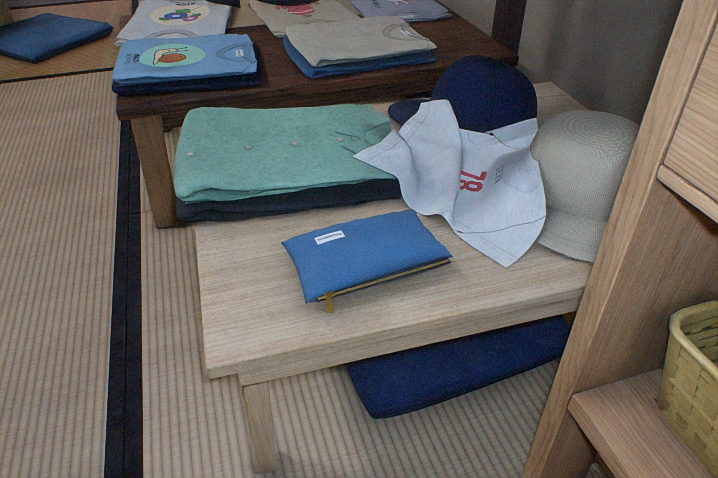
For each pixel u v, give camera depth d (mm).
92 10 2587
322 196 813
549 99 1089
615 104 1039
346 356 653
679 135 376
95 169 1490
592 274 496
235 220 789
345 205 804
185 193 748
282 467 828
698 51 349
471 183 855
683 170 379
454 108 941
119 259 1200
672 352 503
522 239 735
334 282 642
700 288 521
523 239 735
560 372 581
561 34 1148
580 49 1102
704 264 498
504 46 1289
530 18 1240
